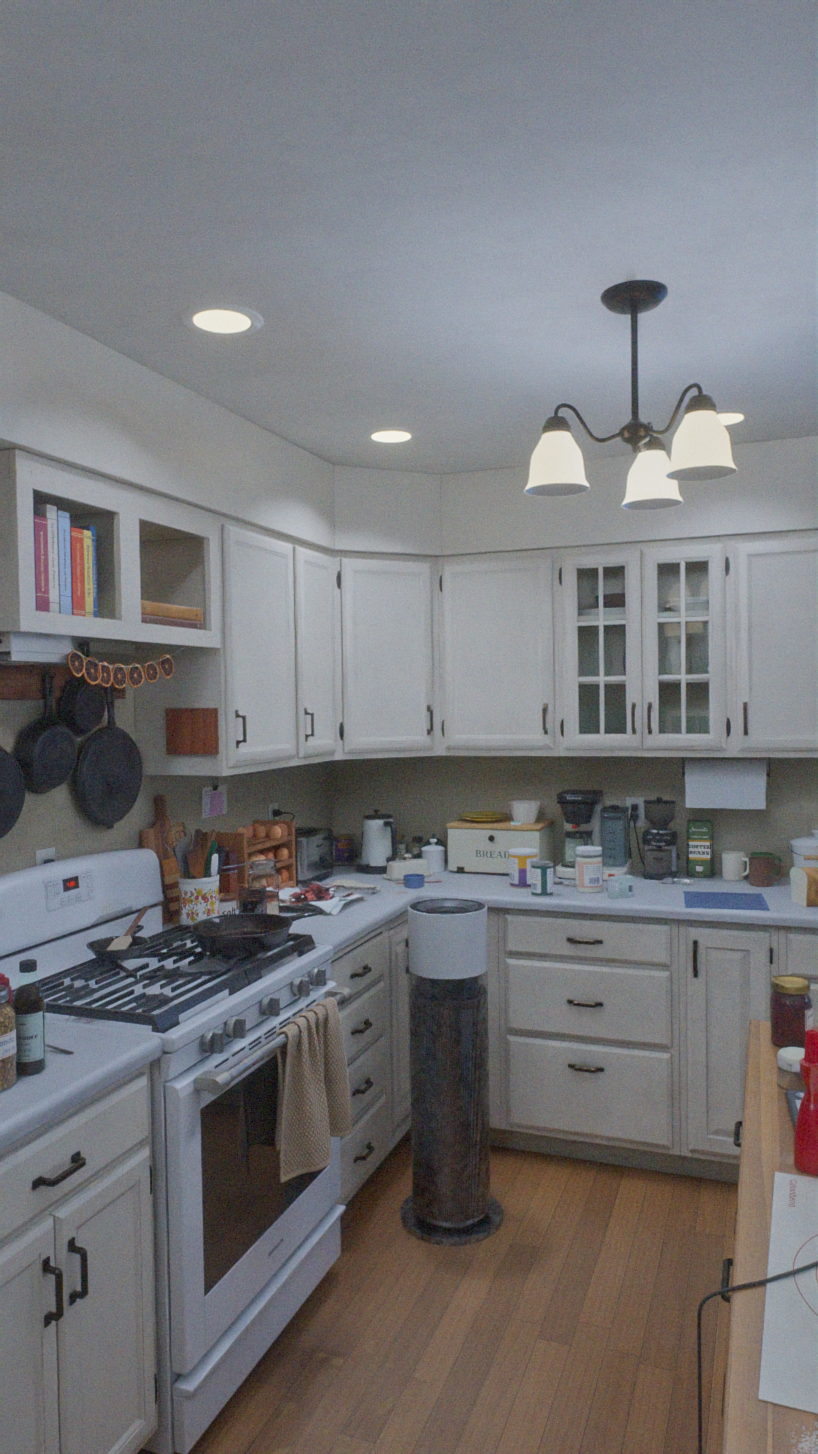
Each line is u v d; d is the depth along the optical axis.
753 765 3.417
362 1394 2.190
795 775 3.505
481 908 2.901
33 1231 1.619
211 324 2.136
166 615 2.544
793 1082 1.652
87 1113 1.746
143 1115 1.893
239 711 2.838
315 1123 2.283
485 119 1.405
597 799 3.567
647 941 3.099
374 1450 2.025
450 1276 2.633
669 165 1.535
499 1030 3.299
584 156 1.505
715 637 3.279
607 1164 3.250
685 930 3.069
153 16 1.184
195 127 1.414
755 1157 1.422
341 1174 2.772
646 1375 2.237
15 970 2.292
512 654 3.540
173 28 1.206
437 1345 2.352
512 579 3.532
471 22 1.204
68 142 1.446
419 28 1.213
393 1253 2.746
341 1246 2.786
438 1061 2.815
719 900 3.134
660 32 1.227
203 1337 2.010
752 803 3.412
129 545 2.378
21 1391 1.592
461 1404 2.154
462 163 1.520
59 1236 1.673
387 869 3.611
